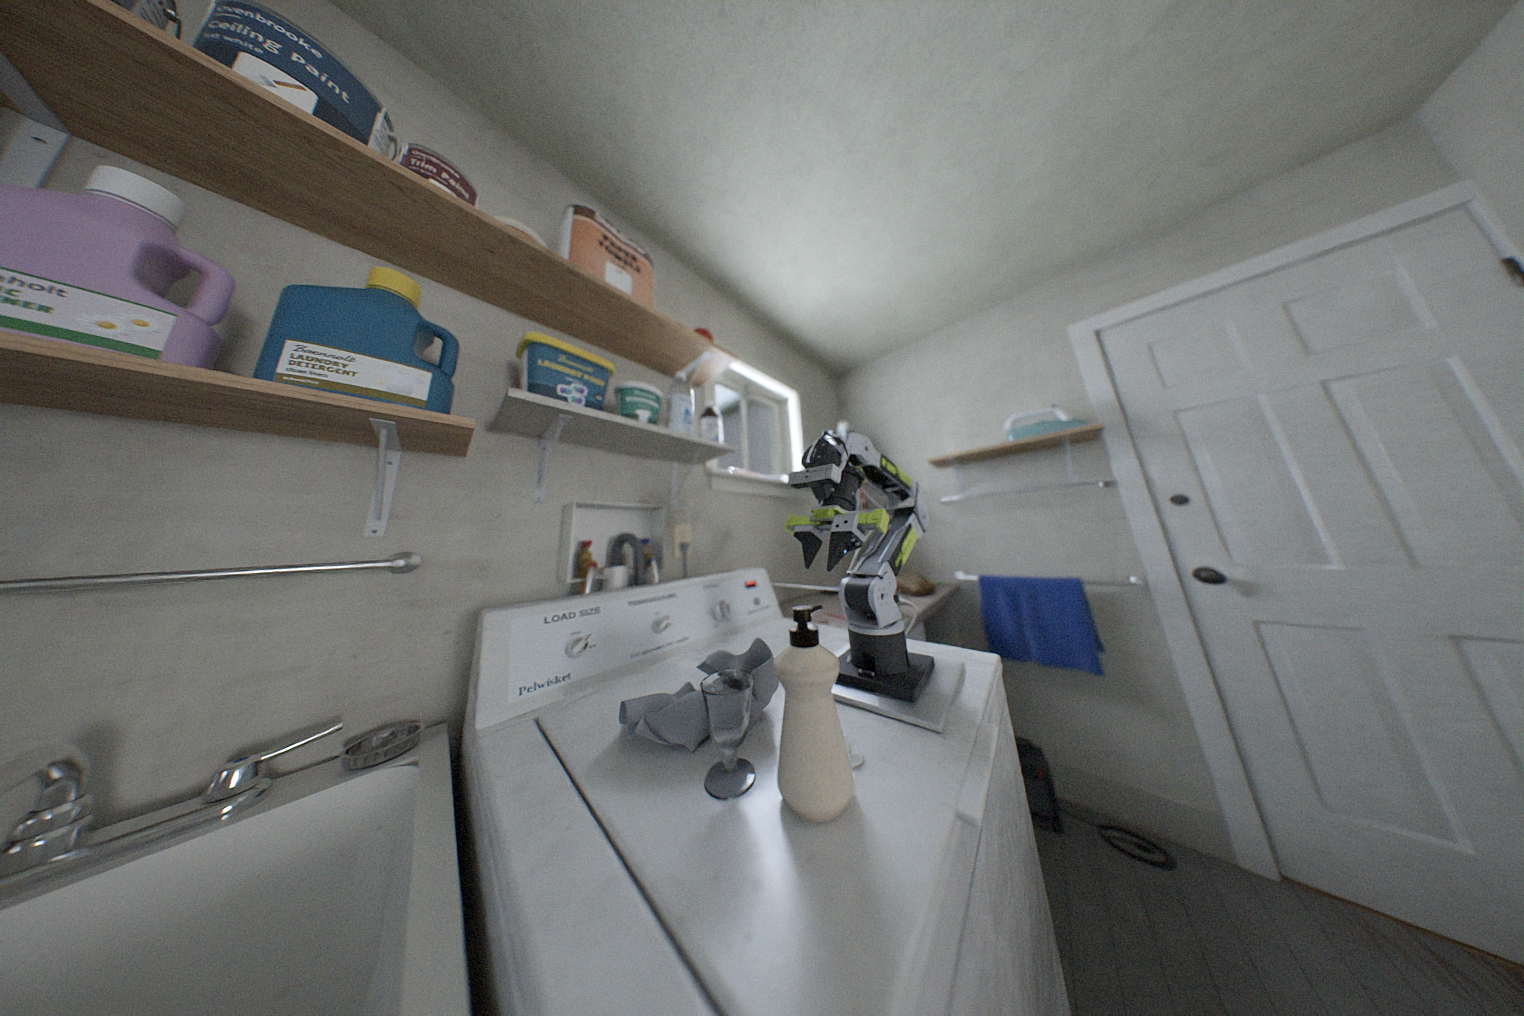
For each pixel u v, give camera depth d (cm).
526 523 70.5
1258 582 98.8
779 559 135.2
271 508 47.2
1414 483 84.6
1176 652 106.9
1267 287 104.1
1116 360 126.3
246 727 42.7
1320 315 97.0
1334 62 79.0
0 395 34.5
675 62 72.8
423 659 55.5
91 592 37.3
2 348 27.6
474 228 56.2
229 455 45.5
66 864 30.2
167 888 32.1
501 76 73.4
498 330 73.5
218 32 40.8
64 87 37.4
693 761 33.0
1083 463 129.3
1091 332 131.3
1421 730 80.4
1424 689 80.8
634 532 88.6
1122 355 125.3
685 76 75.1
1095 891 90.2
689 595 75.1
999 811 37.4
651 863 22.6
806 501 160.3
